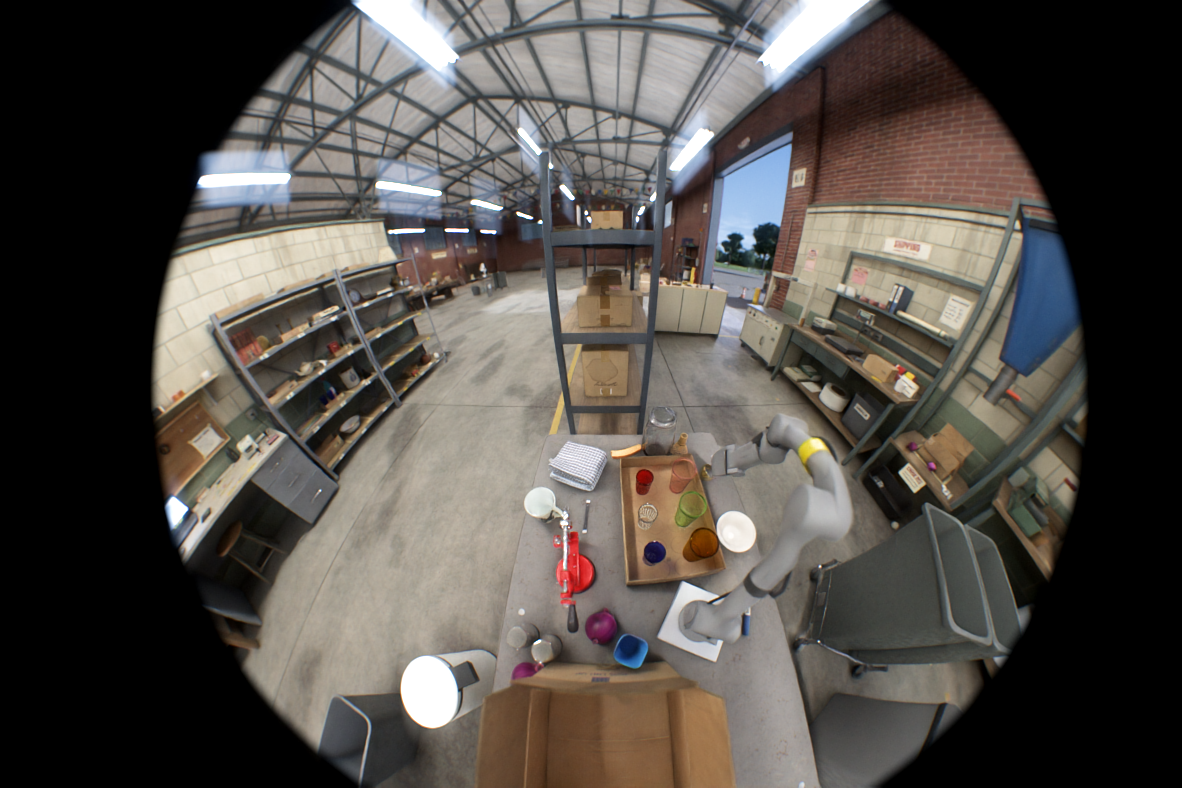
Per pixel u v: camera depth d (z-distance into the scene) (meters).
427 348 3.519
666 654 0.305
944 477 0.602
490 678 0.413
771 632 0.304
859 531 0.946
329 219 3.186
